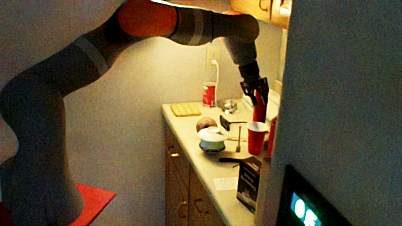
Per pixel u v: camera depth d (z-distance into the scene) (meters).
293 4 0.408
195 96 1.897
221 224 1.165
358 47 0.315
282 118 0.453
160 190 2.040
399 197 0.280
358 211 0.328
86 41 1.074
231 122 1.664
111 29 1.172
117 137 1.845
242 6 1.603
